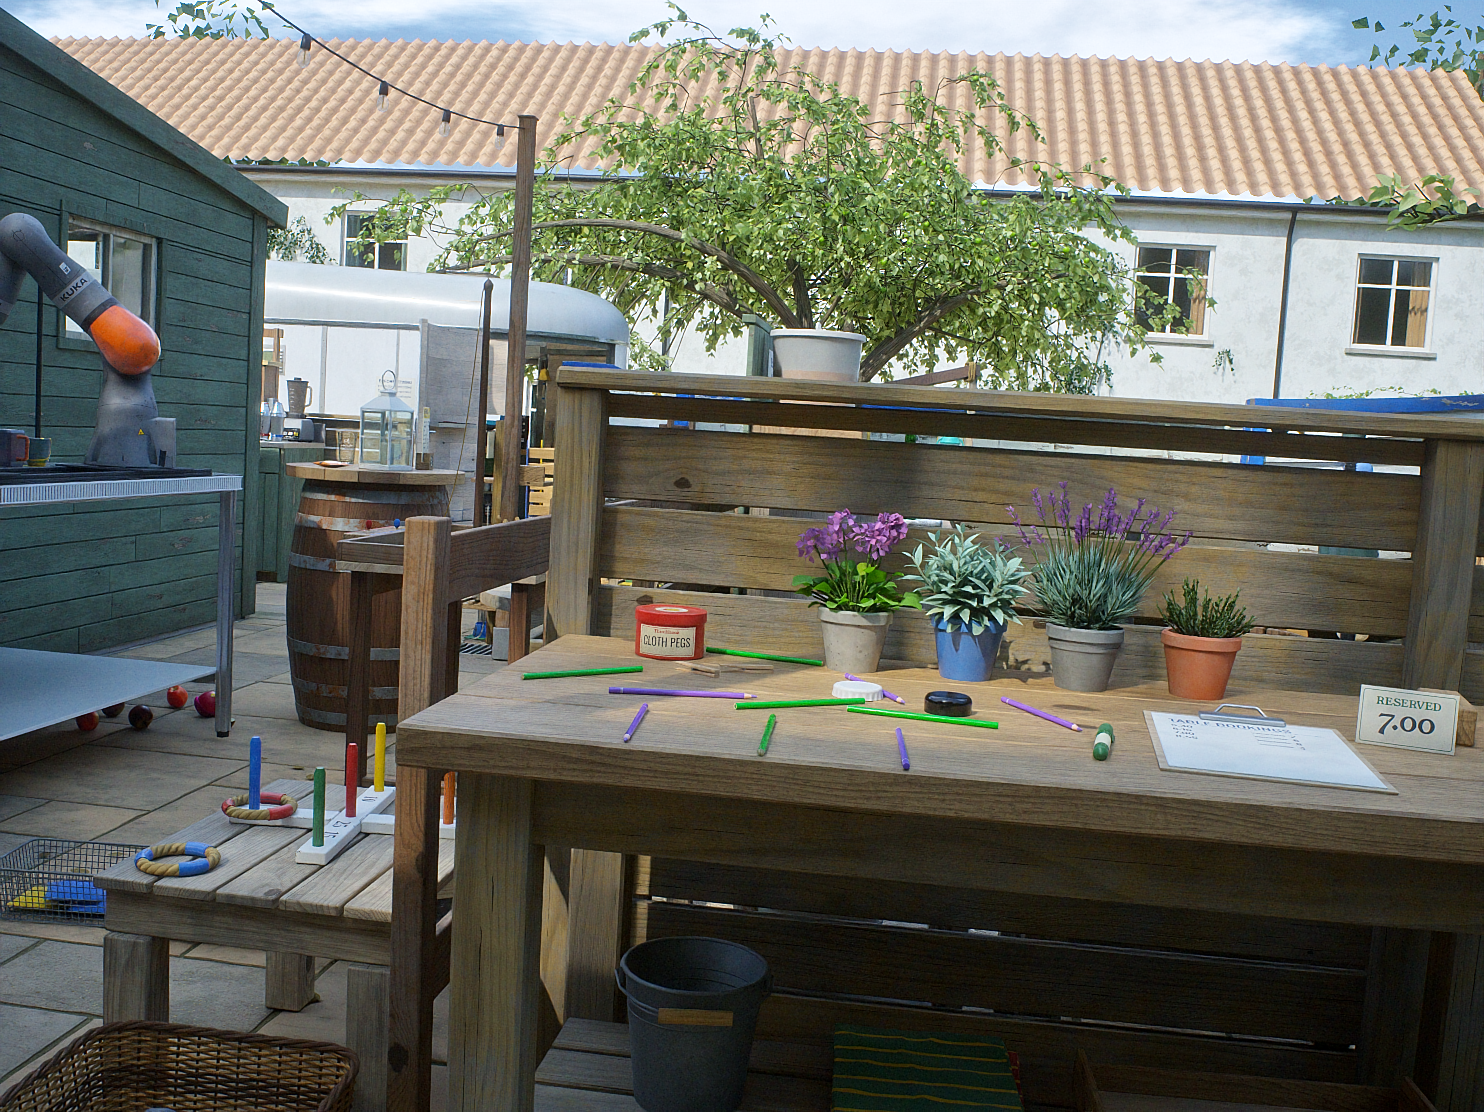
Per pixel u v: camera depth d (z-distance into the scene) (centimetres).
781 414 209.1
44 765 406.7
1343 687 201.3
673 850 141.8
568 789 142.8
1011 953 211.3
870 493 208.3
